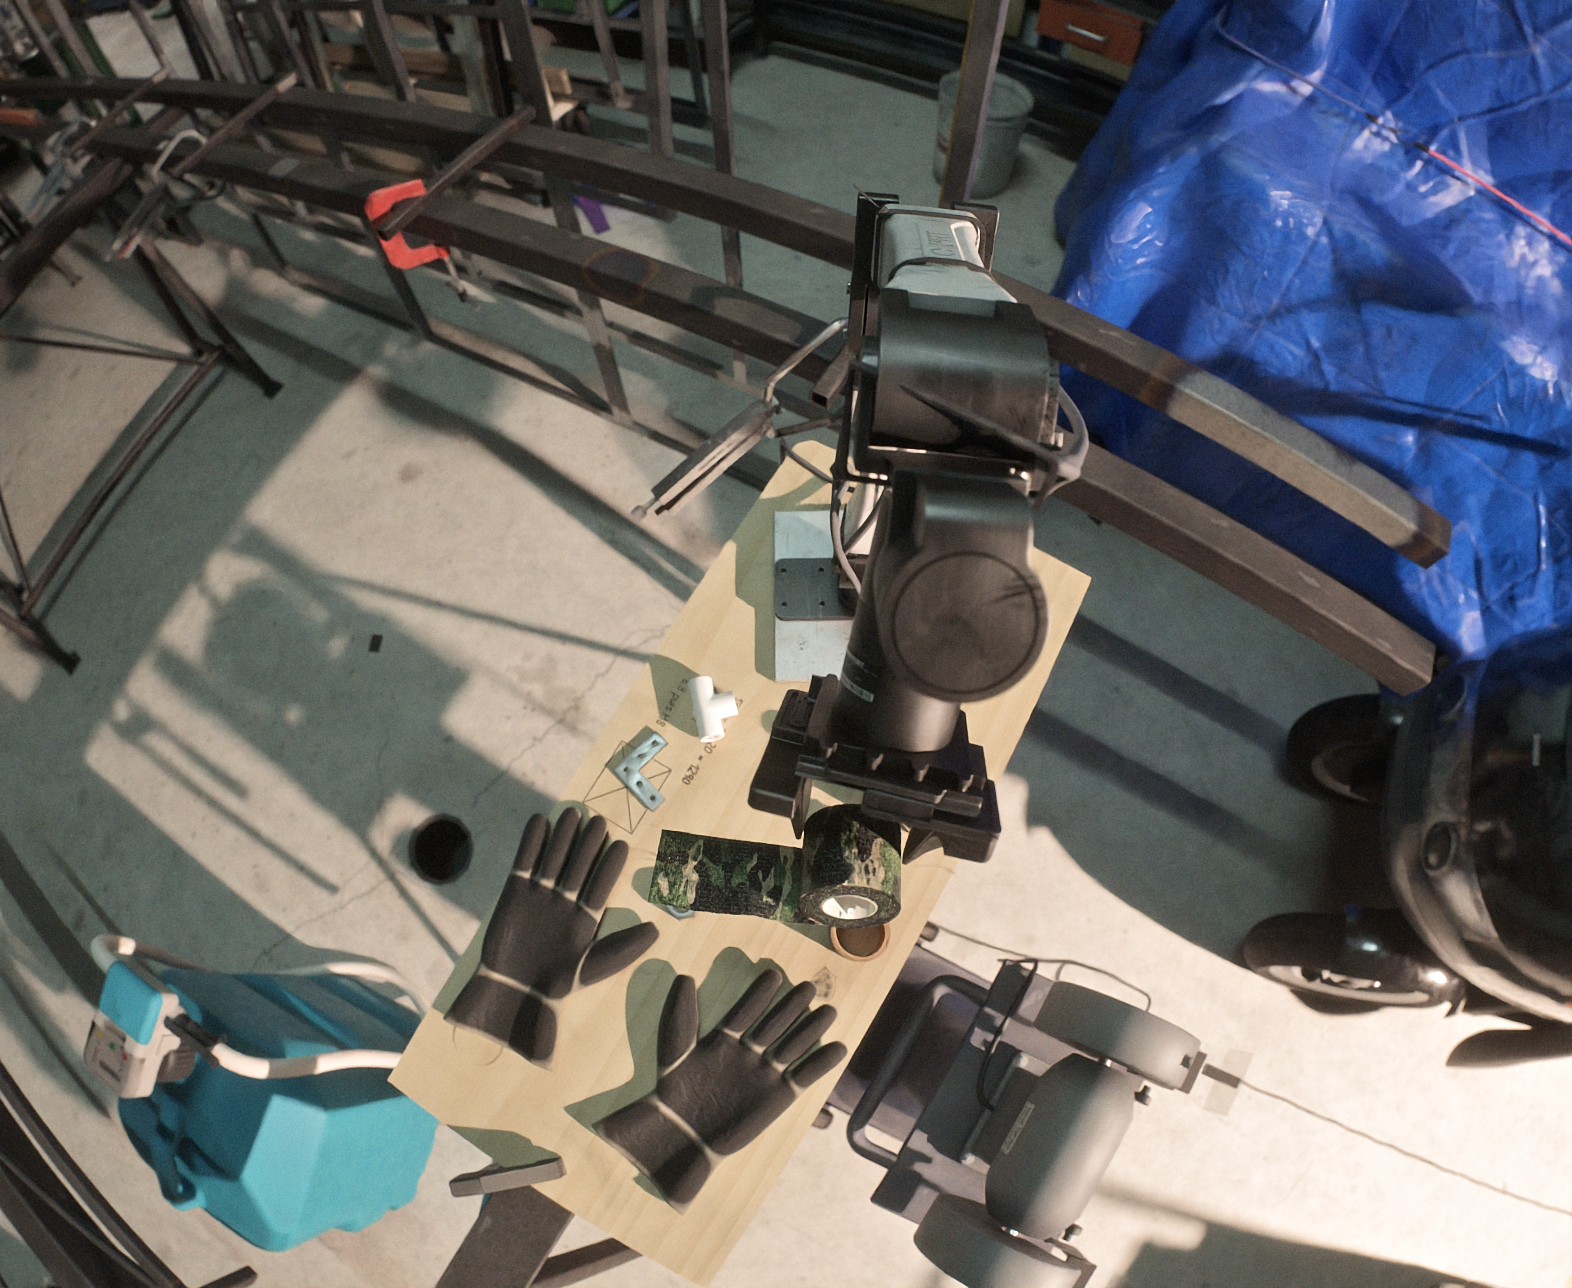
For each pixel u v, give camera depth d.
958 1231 0.620
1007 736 0.823
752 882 0.456
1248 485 1.580
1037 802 1.700
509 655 1.819
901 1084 1.277
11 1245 1.164
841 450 0.331
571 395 2.083
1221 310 1.263
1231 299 1.235
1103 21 1.756
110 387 2.191
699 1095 0.688
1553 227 0.926
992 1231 0.630
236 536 1.945
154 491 2.013
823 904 0.422
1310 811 1.680
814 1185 1.414
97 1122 1.355
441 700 1.779
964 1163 0.785
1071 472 0.296
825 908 0.430
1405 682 0.828
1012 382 0.292
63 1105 1.357
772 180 2.423
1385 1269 1.252
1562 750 0.796
